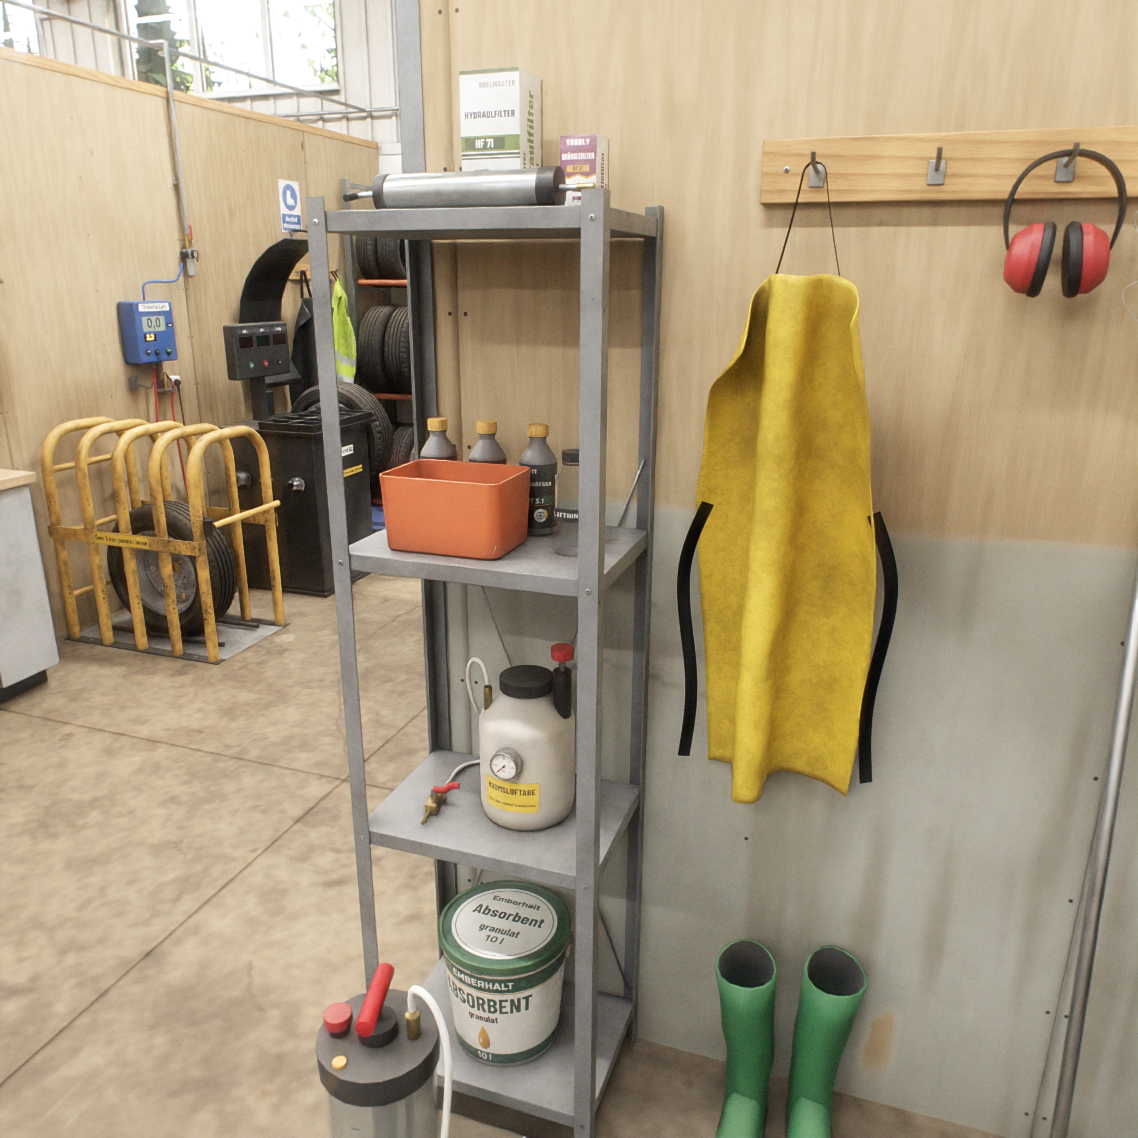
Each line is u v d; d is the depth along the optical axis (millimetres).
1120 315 1370
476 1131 1842
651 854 1919
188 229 4821
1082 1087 1748
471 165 1476
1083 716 1553
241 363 4752
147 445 4770
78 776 3144
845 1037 1725
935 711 1634
